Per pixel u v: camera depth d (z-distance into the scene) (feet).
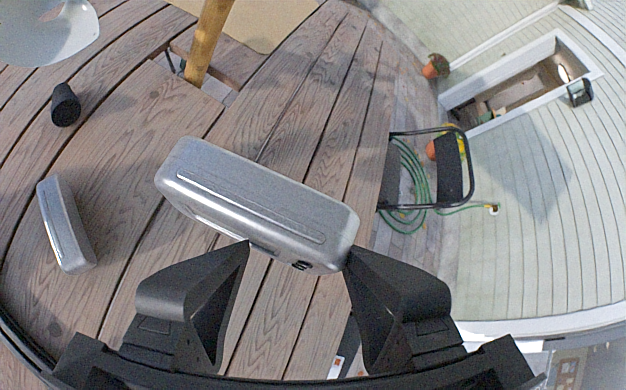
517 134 5.230
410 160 6.501
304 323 1.138
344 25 2.180
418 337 0.197
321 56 1.772
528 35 5.359
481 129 6.644
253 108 1.306
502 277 4.156
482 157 6.251
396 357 0.214
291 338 1.069
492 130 6.209
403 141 6.581
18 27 0.296
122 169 0.883
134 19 1.033
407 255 5.372
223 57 1.294
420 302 0.218
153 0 1.126
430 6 7.498
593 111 2.708
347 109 1.726
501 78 6.993
